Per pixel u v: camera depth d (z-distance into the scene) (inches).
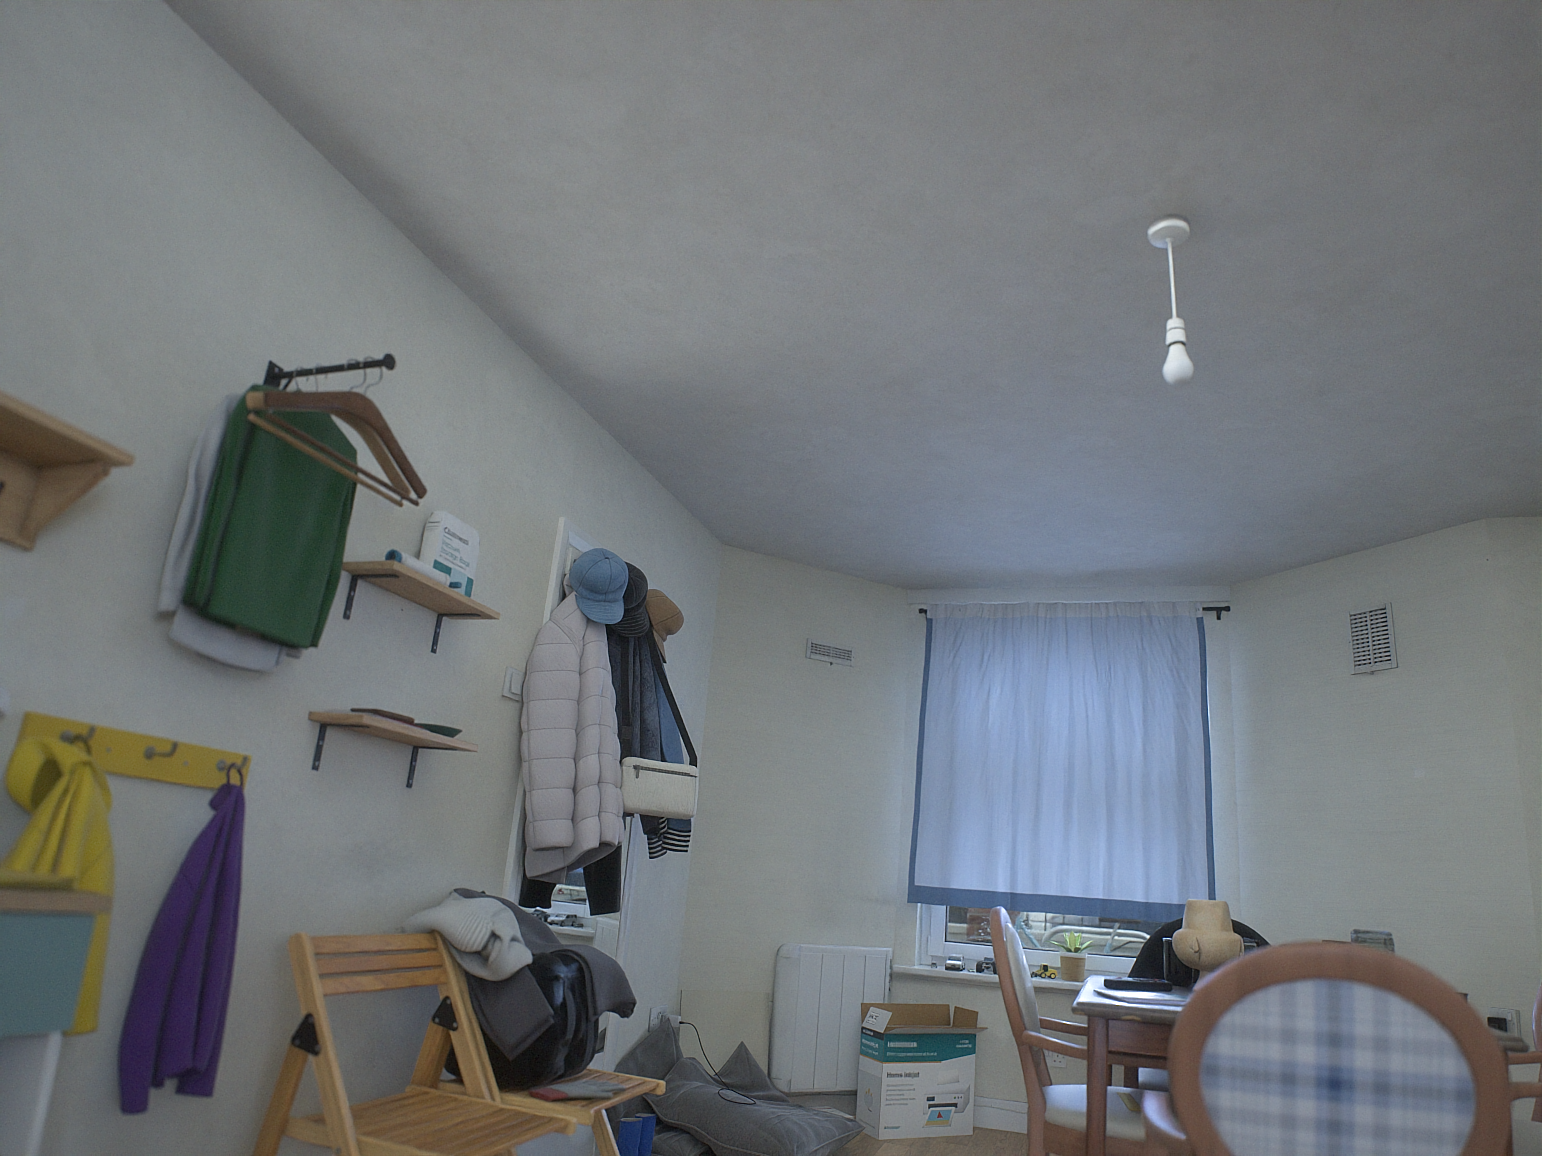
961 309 96.15
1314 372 100.80
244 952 72.29
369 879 85.80
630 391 118.98
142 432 64.98
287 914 76.55
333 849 81.70
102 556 62.07
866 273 91.80
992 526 152.38
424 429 94.33
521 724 108.10
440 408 96.74
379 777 87.45
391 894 88.51
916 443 126.29
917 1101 147.75
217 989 64.72
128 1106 59.64
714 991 151.88
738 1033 151.31
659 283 96.23
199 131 69.07
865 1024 153.32
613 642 121.94
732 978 154.26
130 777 63.68
